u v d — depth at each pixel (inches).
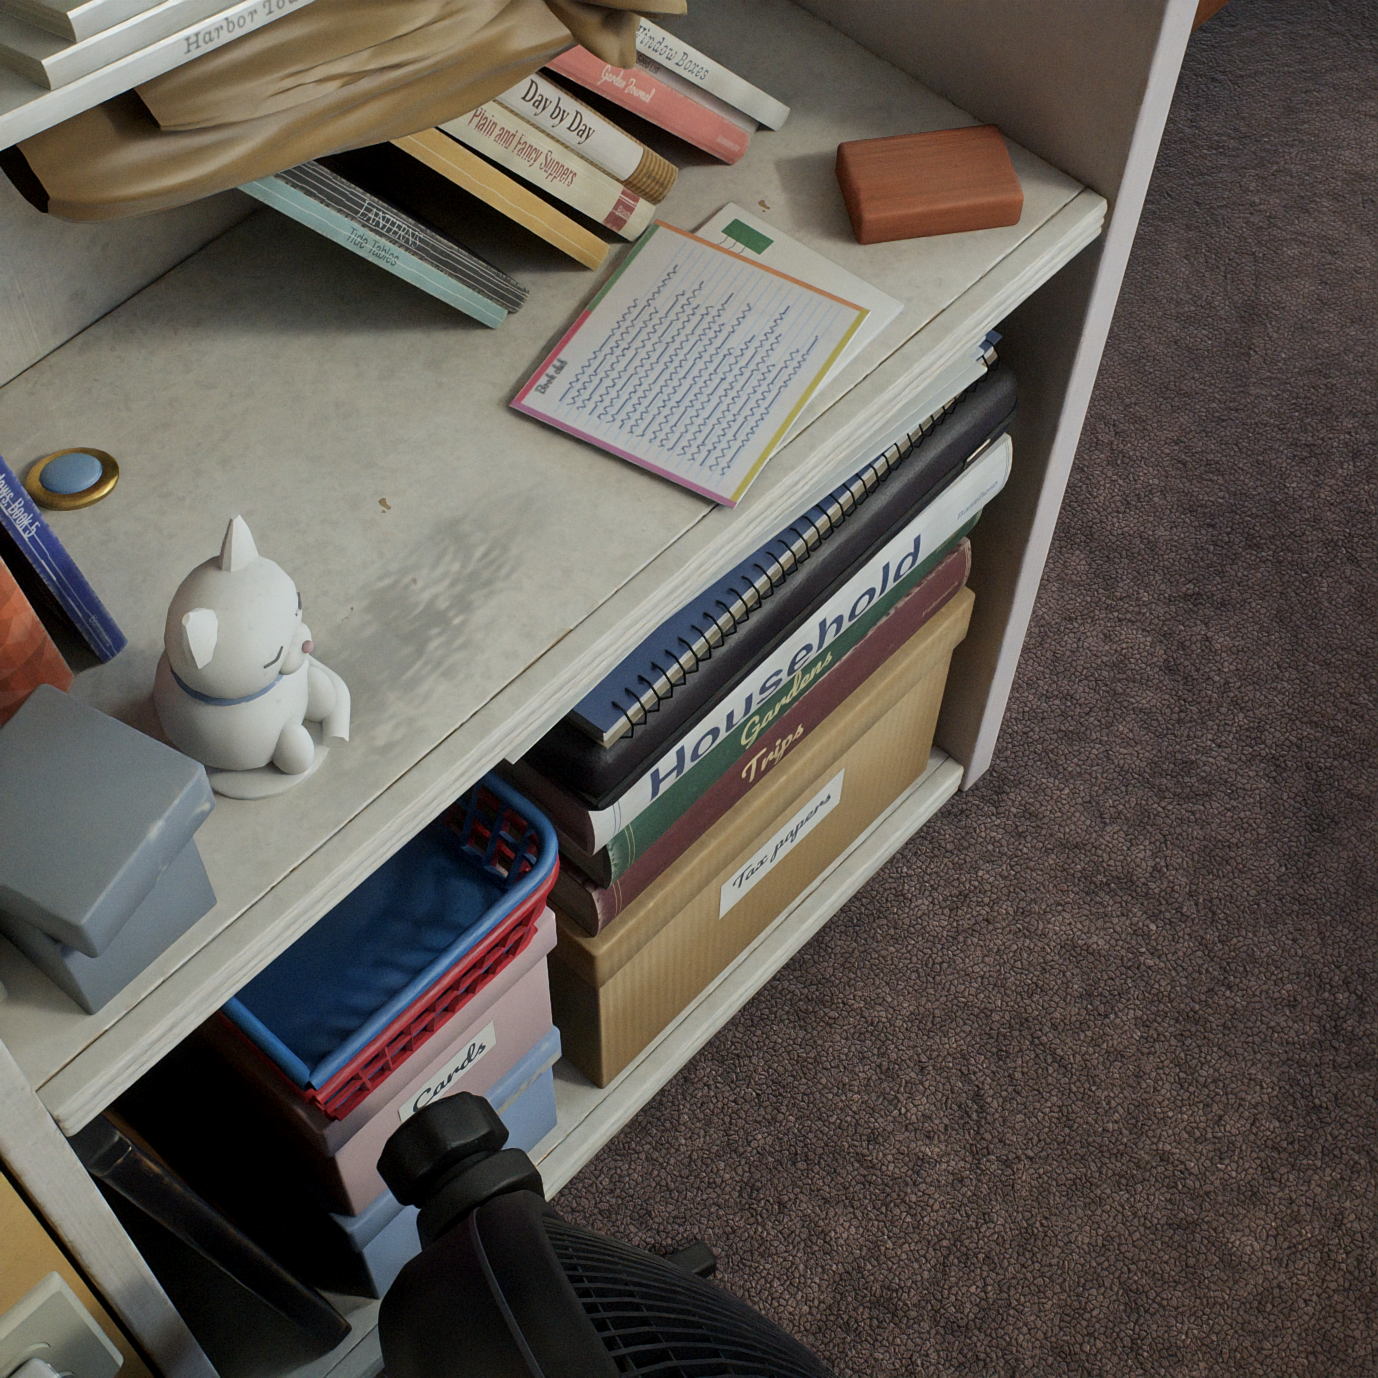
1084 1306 45.98
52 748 26.37
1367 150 64.69
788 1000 49.63
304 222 28.49
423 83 25.98
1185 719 53.88
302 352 33.60
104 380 33.23
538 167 31.39
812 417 33.09
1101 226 36.23
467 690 30.35
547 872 34.98
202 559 31.47
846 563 37.53
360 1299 44.61
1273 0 68.19
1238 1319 45.89
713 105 34.68
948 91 36.78
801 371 33.36
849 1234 46.73
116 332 33.75
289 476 32.30
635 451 32.47
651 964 44.21
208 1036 37.57
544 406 32.90
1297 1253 46.68
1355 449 58.57
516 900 34.66
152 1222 45.39
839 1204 47.08
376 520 31.90
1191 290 61.56
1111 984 49.99
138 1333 33.38
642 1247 46.49
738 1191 47.19
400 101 25.84
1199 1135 48.07
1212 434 58.76
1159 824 52.27
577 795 35.20
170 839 26.26
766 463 32.61
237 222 35.11
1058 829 52.14
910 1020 49.42
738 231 34.98
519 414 33.02
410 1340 27.51
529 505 32.10
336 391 33.19
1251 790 52.82
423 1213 33.65
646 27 31.32
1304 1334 45.75
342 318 33.99
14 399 33.00
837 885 49.91
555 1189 46.58
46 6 21.94
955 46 35.95
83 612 29.30
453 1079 39.74
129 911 26.10
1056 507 43.68
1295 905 51.16
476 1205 33.38
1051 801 52.55
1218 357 60.24
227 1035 36.84
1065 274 37.66
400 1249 43.58
